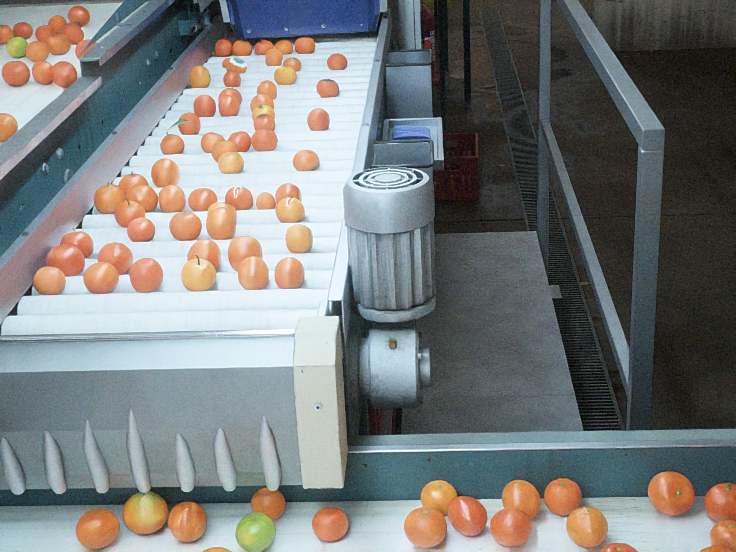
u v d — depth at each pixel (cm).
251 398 152.9
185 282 184.6
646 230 216.5
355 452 167.9
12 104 248.4
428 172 228.2
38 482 161.0
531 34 896.8
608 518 163.9
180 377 152.5
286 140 264.6
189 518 160.9
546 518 164.6
